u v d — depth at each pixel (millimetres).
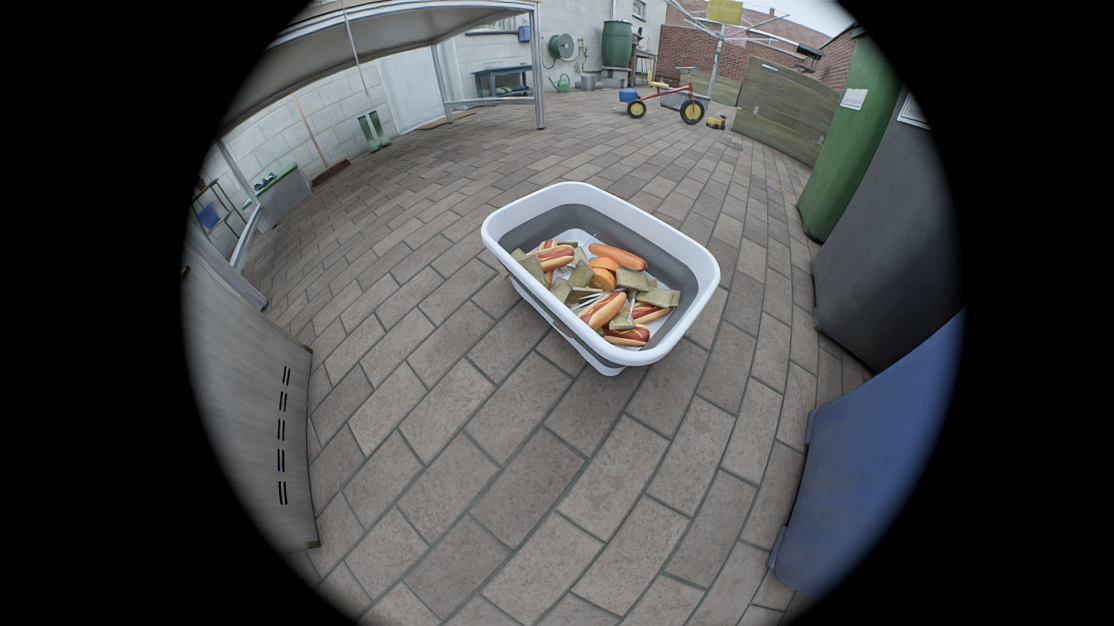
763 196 912
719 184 937
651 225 450
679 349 454
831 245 486
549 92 2935
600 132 1342
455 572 203
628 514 279
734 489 282
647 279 492
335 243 705
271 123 731
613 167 972
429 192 878
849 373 376
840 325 385
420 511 260
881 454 124
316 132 1125
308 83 654
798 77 1021
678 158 1101
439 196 847
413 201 841
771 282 567
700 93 4491
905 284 212
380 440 325
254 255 743
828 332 422
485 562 222
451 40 1573
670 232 424
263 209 783
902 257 204
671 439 351
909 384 125
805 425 327
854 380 361
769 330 473
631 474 318
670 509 278
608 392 405
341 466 276
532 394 403
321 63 553
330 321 480
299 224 874
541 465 329
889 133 210
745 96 1500
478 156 1112
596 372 429
